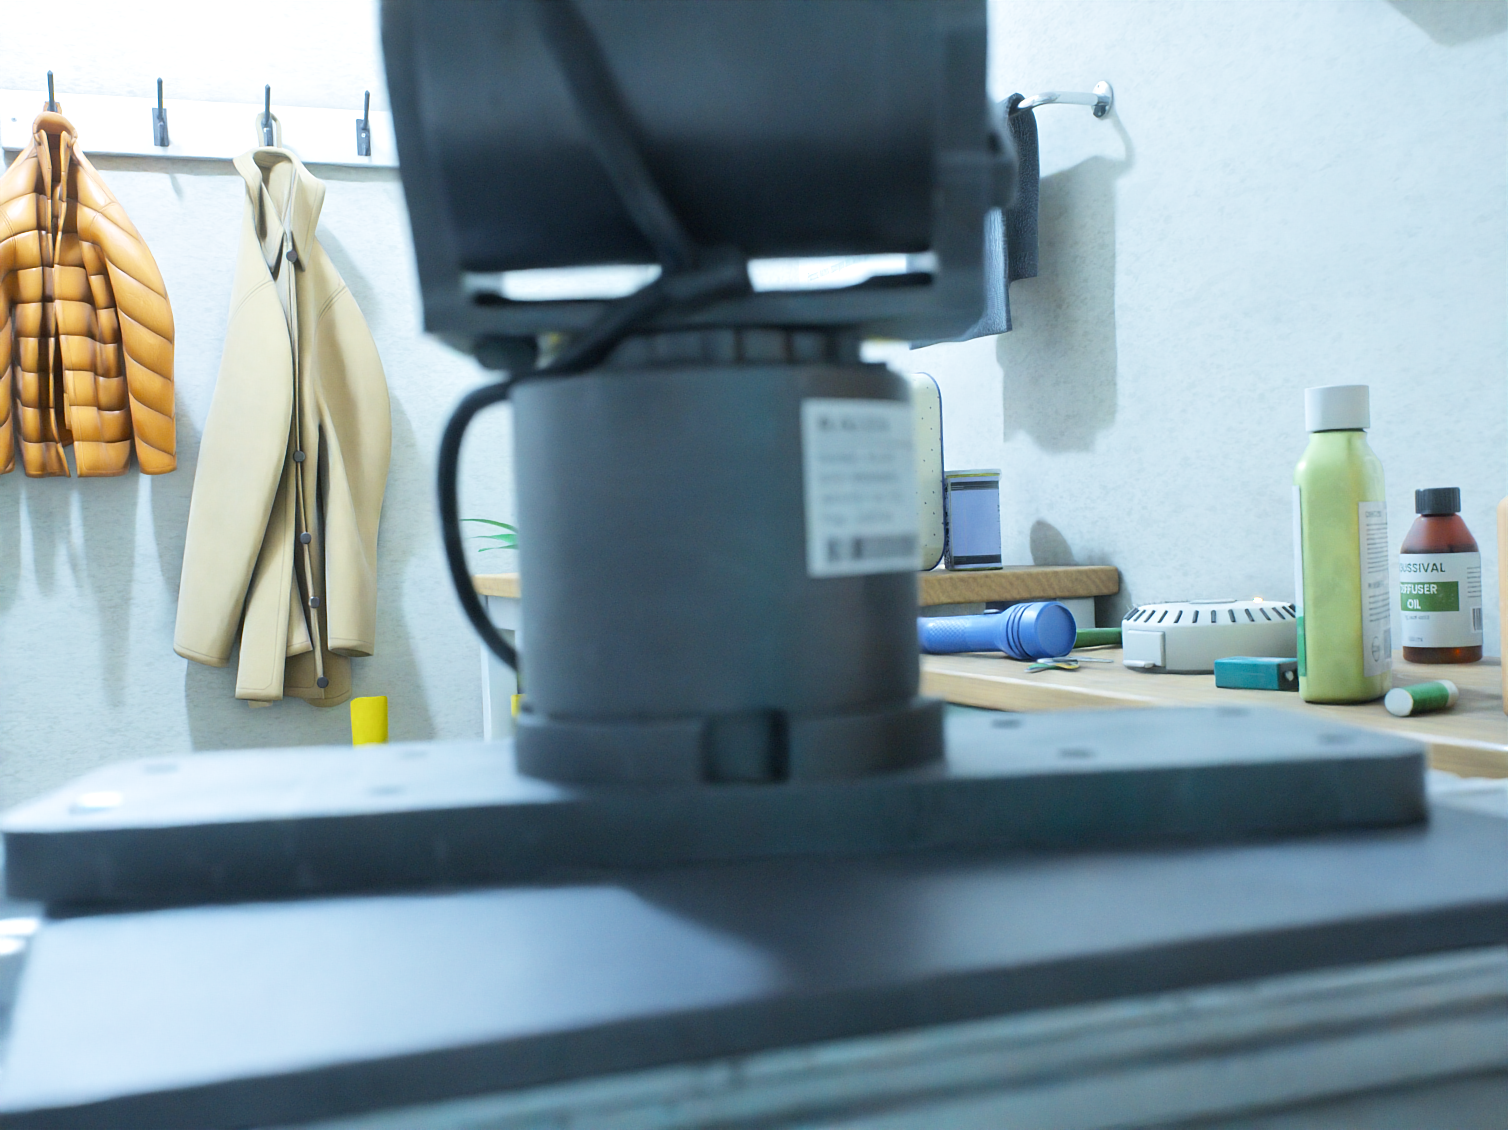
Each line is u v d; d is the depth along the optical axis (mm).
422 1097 150
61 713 2665
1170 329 1551
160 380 2584
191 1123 144
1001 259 1670
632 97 215
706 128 217
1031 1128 189
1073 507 1718
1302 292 1382
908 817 231
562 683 242
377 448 2767
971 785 232
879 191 223
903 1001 166
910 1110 184
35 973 184
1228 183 1464
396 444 2848
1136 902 195
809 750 231
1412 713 861
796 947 180
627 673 235
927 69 213
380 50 226
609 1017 157
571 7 205
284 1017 162
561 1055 155
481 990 168
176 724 2725
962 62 225
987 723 290
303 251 2667
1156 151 1560
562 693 242
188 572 2646
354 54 2821
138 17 2701
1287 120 1390
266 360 2599
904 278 246
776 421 233
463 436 272
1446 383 1241
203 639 2626
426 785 243
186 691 2731
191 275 2730
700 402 232
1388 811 238
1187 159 1517
